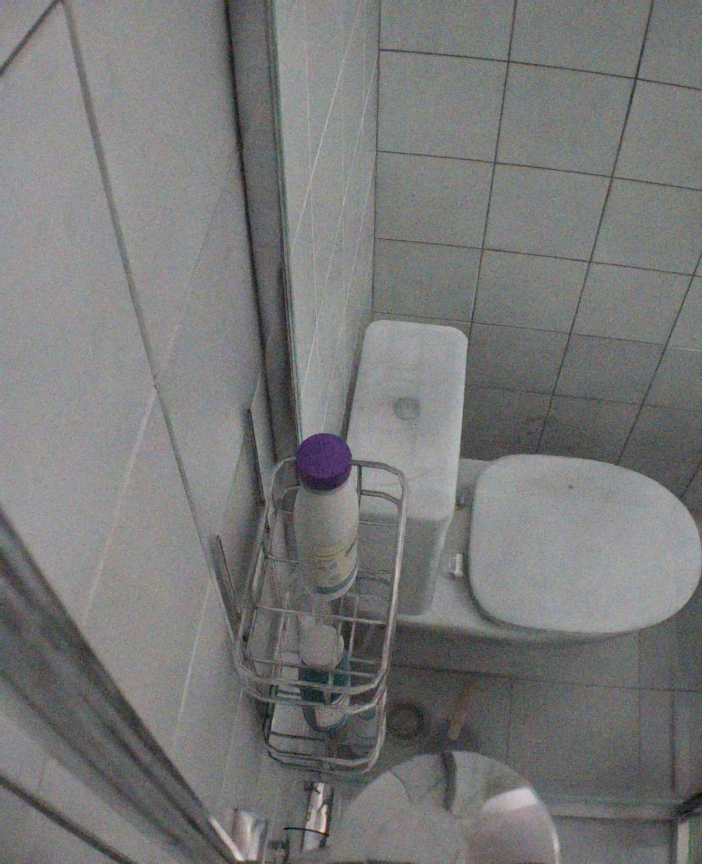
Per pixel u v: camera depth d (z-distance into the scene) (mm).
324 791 820
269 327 653
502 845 279
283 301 628
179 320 444
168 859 515
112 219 338
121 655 400
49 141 266
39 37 245
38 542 296
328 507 614
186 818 246
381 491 774
